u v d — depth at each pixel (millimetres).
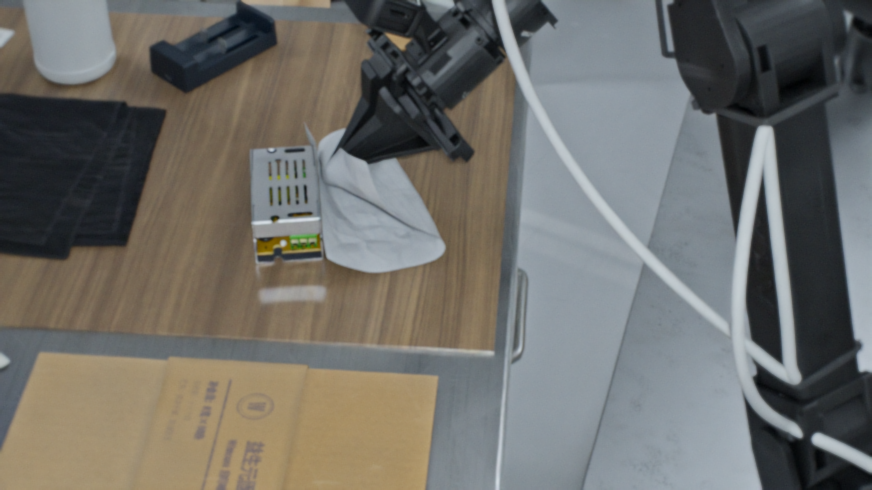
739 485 1116
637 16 2917
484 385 1086
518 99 1344
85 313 1138
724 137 945
